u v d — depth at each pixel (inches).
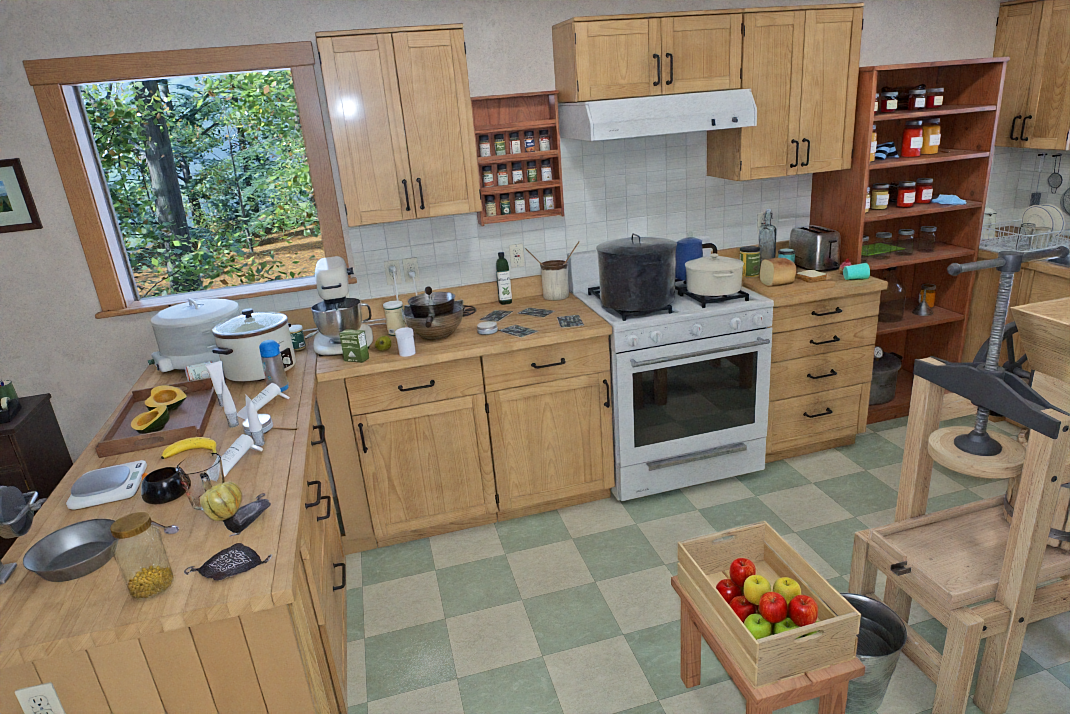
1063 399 77.01
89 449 84.32
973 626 72.93
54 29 100.77
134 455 81.85
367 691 90.76
